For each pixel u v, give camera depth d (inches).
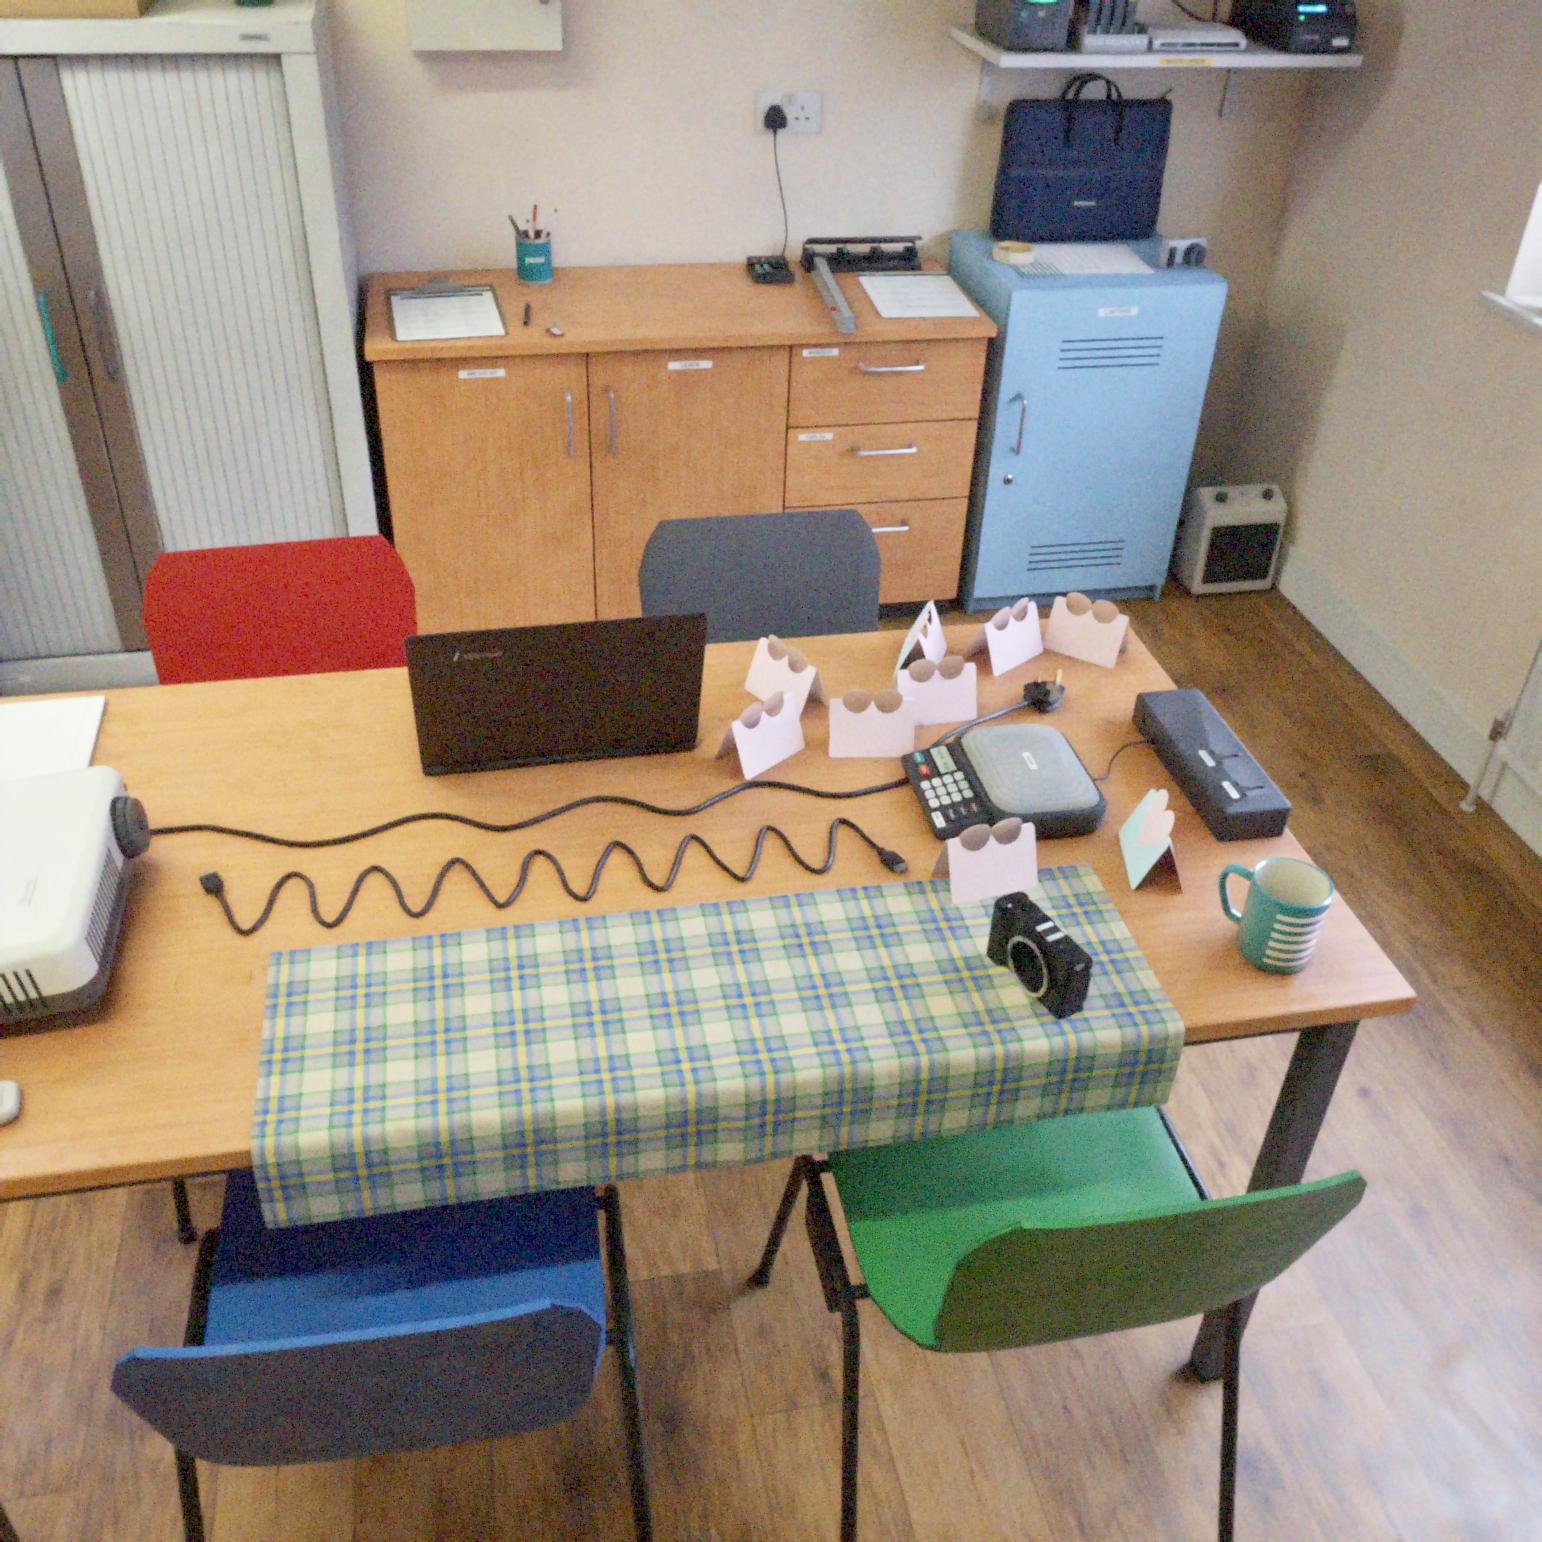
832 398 125.25
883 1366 77.83
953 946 61.98
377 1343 44.18
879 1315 80.29
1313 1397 77.19
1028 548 139.15
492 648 64.61
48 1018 56.95
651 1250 83.17
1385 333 129.36
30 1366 76.13
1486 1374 78.60
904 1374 77.49
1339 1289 82.59
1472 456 119.60
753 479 128.11
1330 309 137.15
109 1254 81.72
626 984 59.49
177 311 111.34
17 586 121.17
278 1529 69.85
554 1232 63.36
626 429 123.17
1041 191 132.40
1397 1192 88.21
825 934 62.32
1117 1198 66.06
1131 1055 58.60
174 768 70.28
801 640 81.85
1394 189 126.34
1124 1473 73.51
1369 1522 71.89
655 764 71.88
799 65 127.57
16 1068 54.85
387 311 121.52
